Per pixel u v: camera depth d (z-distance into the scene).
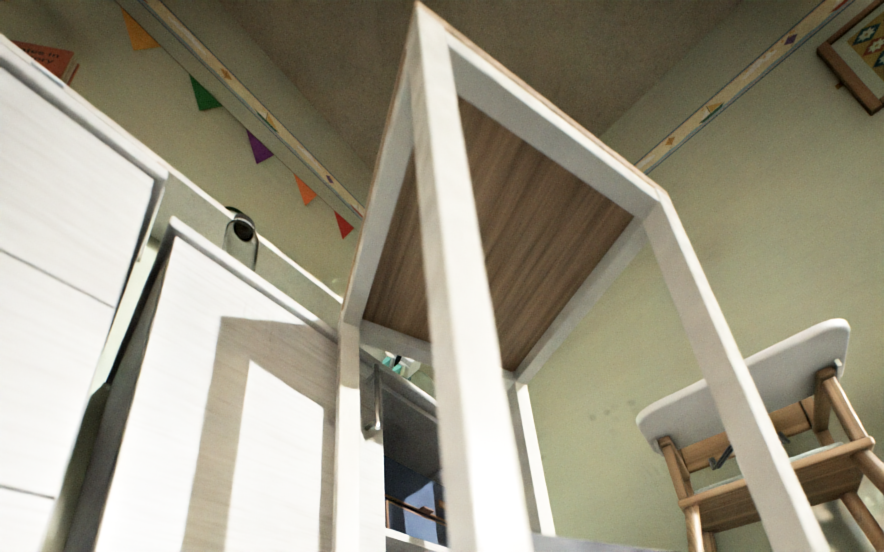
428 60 0.430
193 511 0.536
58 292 0.442
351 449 0.707
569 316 0.840
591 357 1.878
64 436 0.408
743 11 1.744
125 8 1.272
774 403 1.014
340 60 1.816
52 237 0.454
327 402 0.783
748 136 1.609
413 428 1.111
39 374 0.408
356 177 2.054
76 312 0.450
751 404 0.503
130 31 1.254
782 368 0.900
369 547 0.752
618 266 0.750
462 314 0.294
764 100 1.597
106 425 0.724
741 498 1.022
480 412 0.264
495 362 0.291
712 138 1.711
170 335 0.585
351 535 0.648
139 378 0.536
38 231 0.445
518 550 0.236
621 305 1.831
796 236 1.415
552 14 1.748
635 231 0.698
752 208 1.537
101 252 0.489
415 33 0.463
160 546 0.495
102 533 0.455
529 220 0.696
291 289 1.275
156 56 1.308
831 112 1.427
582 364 1.904
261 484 0.623
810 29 1.538
